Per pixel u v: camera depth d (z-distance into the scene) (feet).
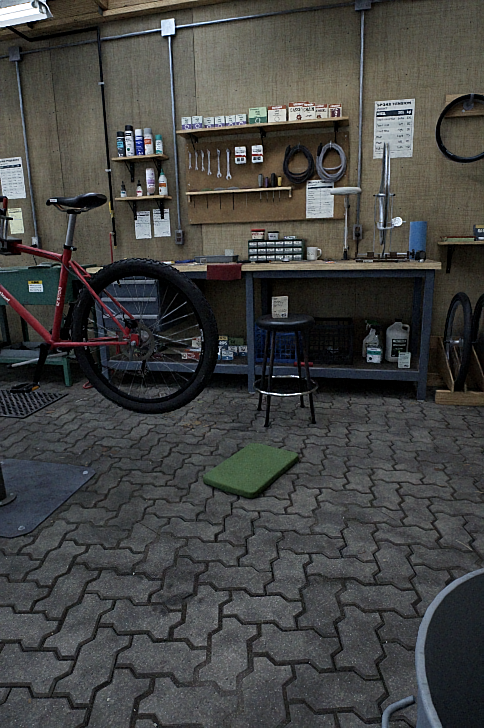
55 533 5.674
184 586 4.739
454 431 8.355
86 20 11.168
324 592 4.601
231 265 9.995
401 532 5.512
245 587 4.715
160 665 3.823
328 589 4.640
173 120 11.469
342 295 11.720
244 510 6.124
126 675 3.733
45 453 7.920
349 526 5.674
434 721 1.449
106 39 11.338
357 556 5.132
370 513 5.926
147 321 10.958
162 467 7.330
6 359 11.951
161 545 5.410
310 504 6.179
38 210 13.067
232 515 5.979
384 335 11.734
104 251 12.921
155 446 8.100
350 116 10.611
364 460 7.367
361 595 4.542
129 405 6.564
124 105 11.743
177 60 11.162
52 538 5.575
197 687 3.616
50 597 4.609
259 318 8.753
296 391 10.864
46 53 11.849
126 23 11.201
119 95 11.706
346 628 4.150
